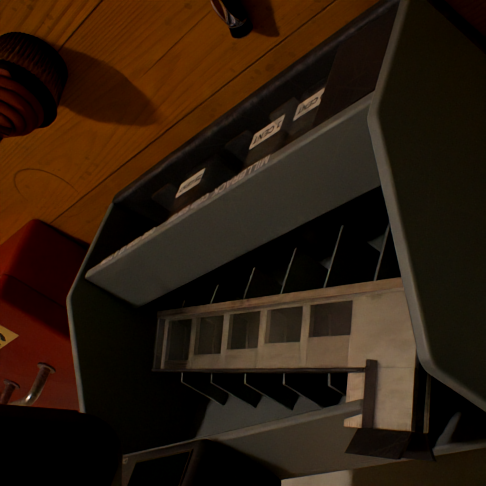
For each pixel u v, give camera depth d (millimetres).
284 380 501
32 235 745
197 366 556
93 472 127
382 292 415
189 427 653
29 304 724
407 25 415
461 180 403
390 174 376
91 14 528
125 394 630
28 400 785
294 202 486
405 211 373
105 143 635
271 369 479
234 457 506
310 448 470
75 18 535
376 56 426
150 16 515
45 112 560
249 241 532
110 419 618
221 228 529
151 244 569
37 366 808
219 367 543
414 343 390
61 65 569
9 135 556
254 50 514
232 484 500
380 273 446
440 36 429
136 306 650
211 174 608
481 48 449
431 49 420
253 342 551
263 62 520
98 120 614
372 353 405
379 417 402
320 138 435
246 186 486
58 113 621
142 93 576
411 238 370
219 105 564
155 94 573
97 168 664
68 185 696
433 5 435
